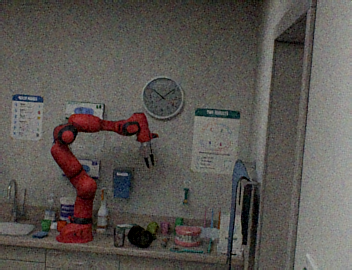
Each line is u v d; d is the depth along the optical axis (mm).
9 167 4376
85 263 3802
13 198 4388
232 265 3788
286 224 2711
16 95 4340
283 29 2287
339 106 1201
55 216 4260
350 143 1078
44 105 4336
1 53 4329
